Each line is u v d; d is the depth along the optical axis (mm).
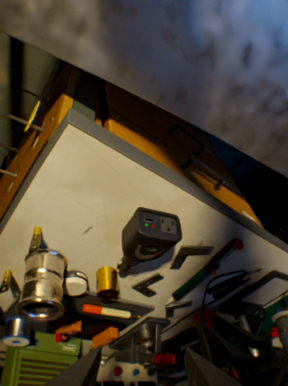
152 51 320
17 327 481
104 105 486
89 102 423
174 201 363
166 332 680
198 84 358
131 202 351
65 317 502
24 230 354
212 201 396
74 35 294
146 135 489
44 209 335
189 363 139
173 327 664
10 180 485
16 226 346
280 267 548
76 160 296
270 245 481
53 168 298
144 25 299
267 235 487
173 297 518
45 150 300
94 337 584
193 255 456
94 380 131
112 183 326
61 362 566
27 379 502
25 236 362
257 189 1618
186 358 145
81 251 401
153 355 551
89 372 120
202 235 423
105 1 275
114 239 395
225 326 306
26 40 287
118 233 387
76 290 428
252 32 320
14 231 352
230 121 405
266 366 273
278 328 522
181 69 341
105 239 391
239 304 605
